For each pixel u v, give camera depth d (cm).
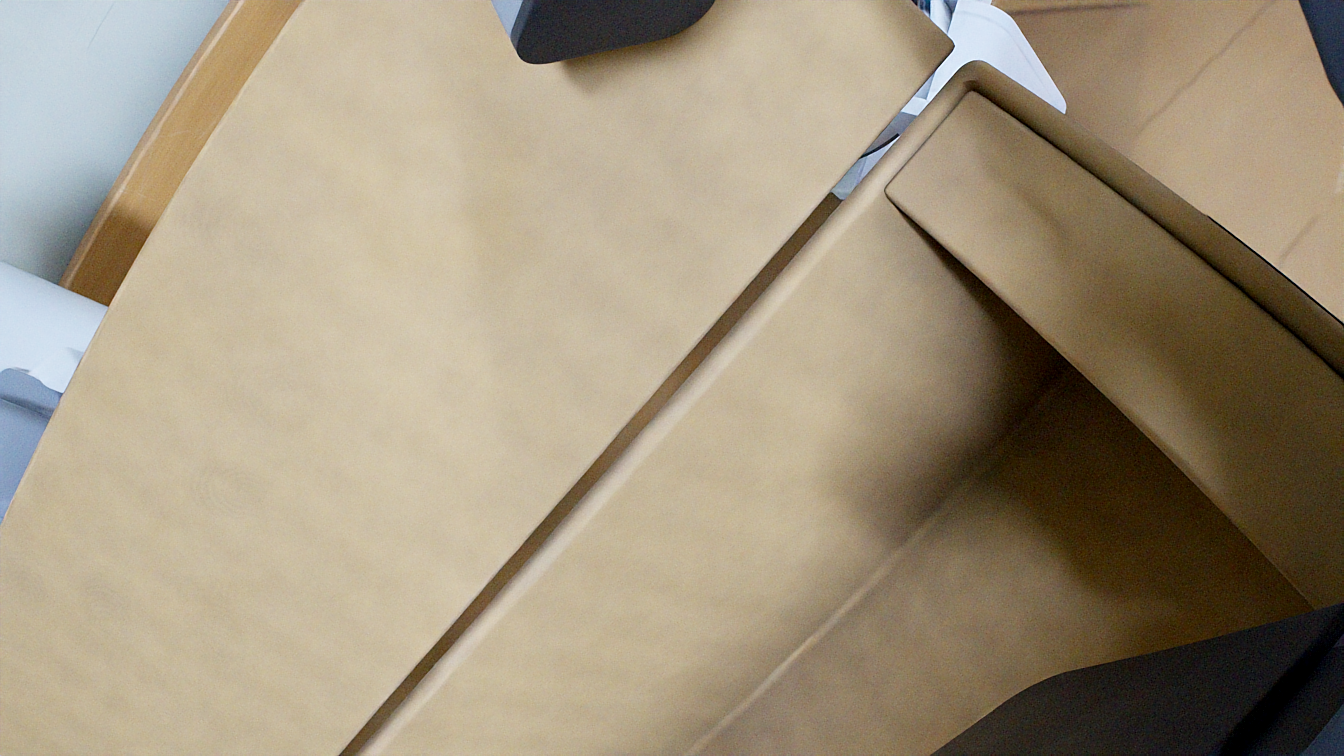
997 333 16.4
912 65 12.7
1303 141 16.7
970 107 12.7
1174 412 9.8
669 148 12.9
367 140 12.4
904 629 18.6
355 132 12.4
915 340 15.5
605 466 25.4
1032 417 18.3
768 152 13.0
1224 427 9.4
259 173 12.4
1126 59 19.7
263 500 14.1
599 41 10.2
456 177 12.7
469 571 14.8
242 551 14.4
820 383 15.1
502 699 16.4
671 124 12.7
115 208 39.1
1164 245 10.4
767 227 13.3
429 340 13.5
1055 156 11.6
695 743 20.5
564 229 13.1
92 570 14.3
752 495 16.0
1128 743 6.4
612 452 25.4
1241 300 9.7
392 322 13.3
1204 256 10.1
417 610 15.0
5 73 35.6
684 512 15.5
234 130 12.2
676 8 10.2
